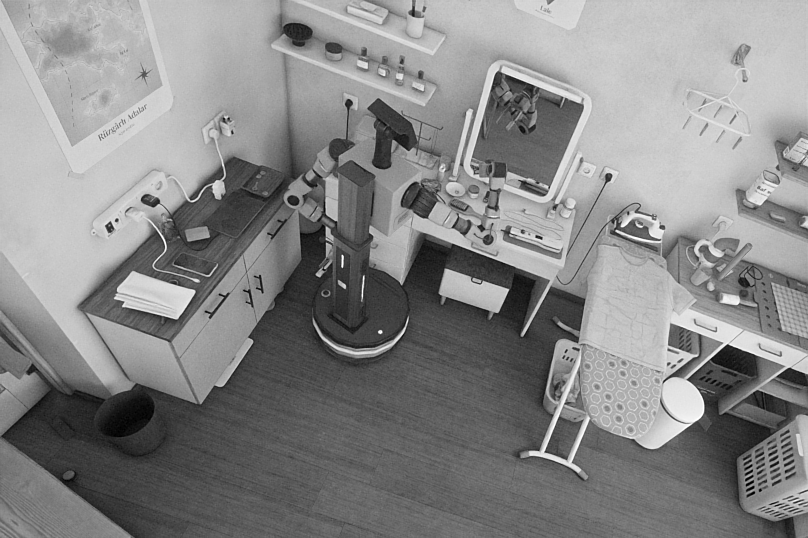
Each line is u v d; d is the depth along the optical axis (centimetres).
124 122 180.6
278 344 279.8
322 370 277.6
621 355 227.3
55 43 146.7
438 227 268.9
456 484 259.9
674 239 297.7
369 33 249.7
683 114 242.1
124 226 193.6
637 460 295.3
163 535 214.9
